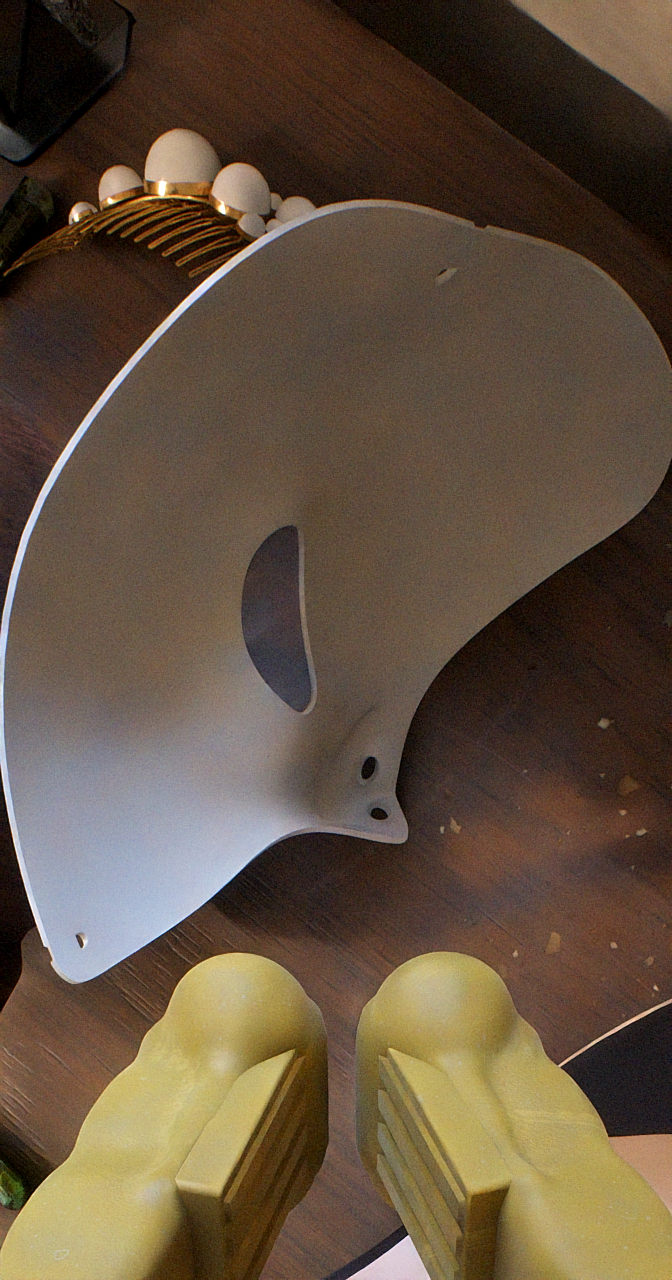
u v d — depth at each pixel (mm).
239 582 301
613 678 349
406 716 358
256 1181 157
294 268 237
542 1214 145
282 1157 169
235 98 353
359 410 289
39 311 372
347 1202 383
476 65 409
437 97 342
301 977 378
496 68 402
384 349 275
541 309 283
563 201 338
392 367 283
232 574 300
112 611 281
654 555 343
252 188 332
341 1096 380
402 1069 163
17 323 374
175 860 307
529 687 354
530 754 357
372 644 338
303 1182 180
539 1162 153
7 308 374
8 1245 142
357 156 348
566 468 326
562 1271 140
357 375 277
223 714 308
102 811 290
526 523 336
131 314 366
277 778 323
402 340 276
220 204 334
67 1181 148
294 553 364
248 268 229
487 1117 155
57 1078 399
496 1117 155
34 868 269
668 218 408
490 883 363
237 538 295
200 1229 149
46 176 367
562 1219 144
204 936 383
